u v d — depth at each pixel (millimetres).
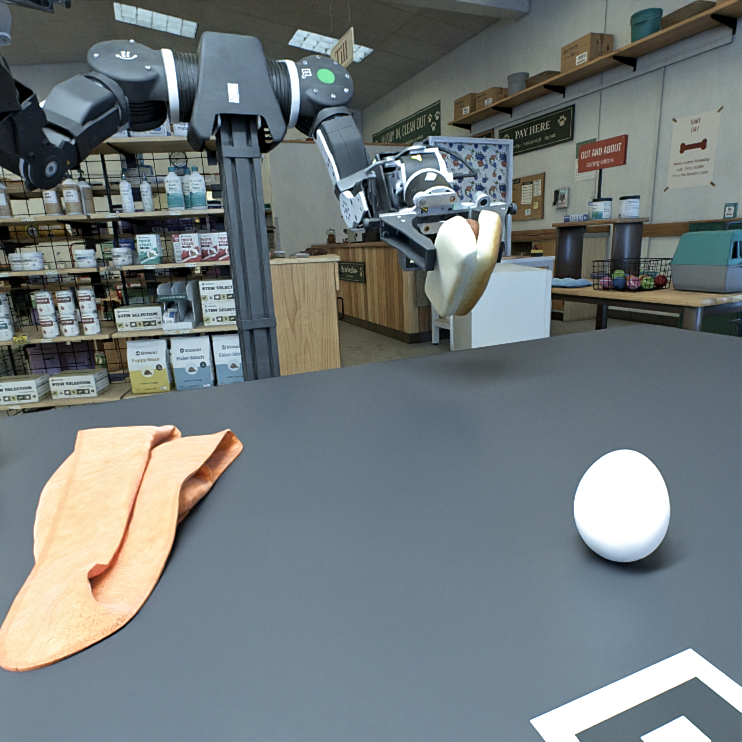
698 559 255
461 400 523
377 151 6886
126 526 292
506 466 369
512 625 218
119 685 198
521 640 210
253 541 290
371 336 5065
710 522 286
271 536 294
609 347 727
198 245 2411
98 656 213
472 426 450
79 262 2371
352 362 3999
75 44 7681
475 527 293
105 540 280
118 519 293
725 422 430
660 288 2695
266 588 250
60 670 206
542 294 2221
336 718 179
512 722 175
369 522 304
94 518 297
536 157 6069
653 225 4784
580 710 178
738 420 433
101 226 2791
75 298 9001
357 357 4165
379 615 228
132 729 179
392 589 244
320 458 399
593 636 210
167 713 185
